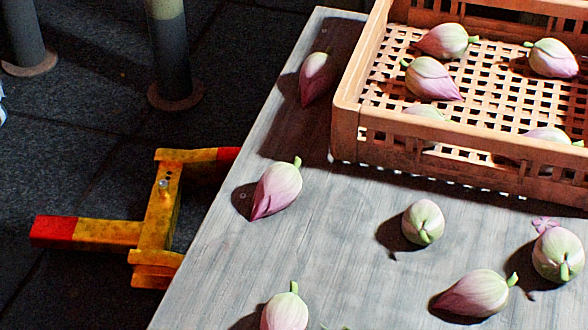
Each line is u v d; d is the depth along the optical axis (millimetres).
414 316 892
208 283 924
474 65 1189
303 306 856
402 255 950
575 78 1144
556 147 940
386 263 942
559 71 1131
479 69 1163
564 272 884
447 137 972
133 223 1846
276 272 934
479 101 1120
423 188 1022
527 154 954
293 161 1057
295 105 1132
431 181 1031
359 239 967
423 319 889
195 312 898
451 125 966
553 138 993
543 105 1128
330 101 1138
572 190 971
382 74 1164
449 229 976
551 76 1142
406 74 1111
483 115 1097
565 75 1136
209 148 1990
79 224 1839
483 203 1004
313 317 892
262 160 1059
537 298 907
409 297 909
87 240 1813
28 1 2208
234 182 1032
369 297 909
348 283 923
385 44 1205
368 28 1099
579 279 925
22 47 2273
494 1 1165
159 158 1961
